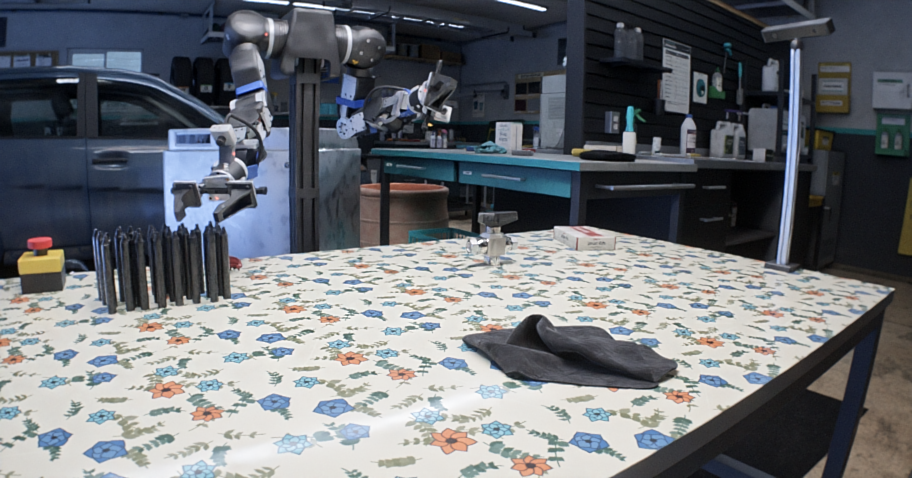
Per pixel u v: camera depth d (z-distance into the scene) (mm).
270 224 2156
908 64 3475
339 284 863
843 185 4072
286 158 2114
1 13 4866
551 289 867
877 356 2228
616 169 1858
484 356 588
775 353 582
